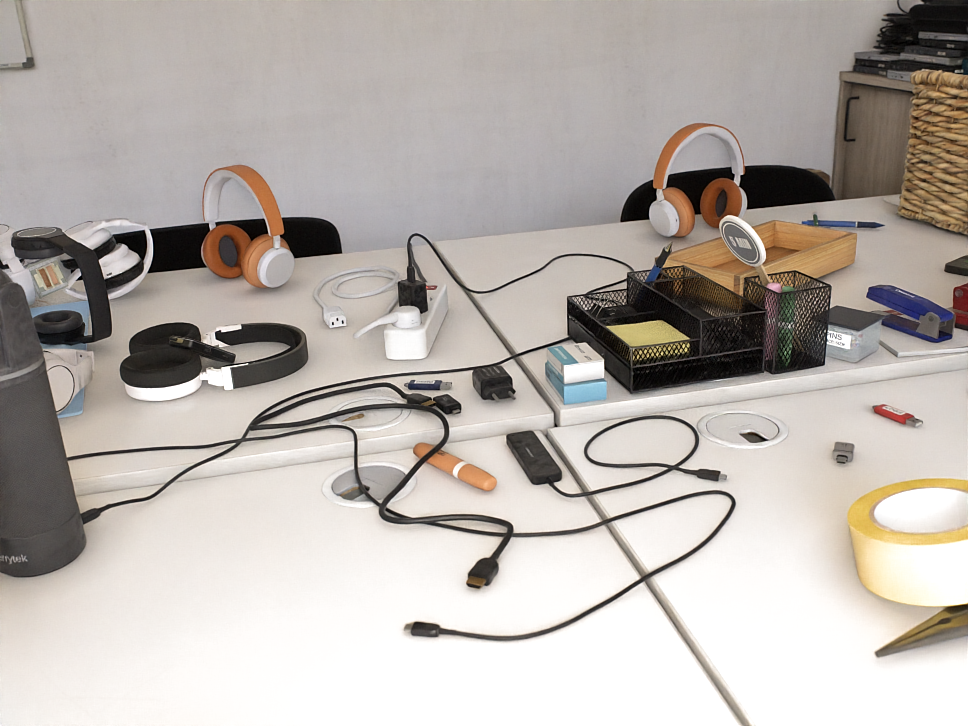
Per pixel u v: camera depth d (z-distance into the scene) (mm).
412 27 2720
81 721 672
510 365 1215
